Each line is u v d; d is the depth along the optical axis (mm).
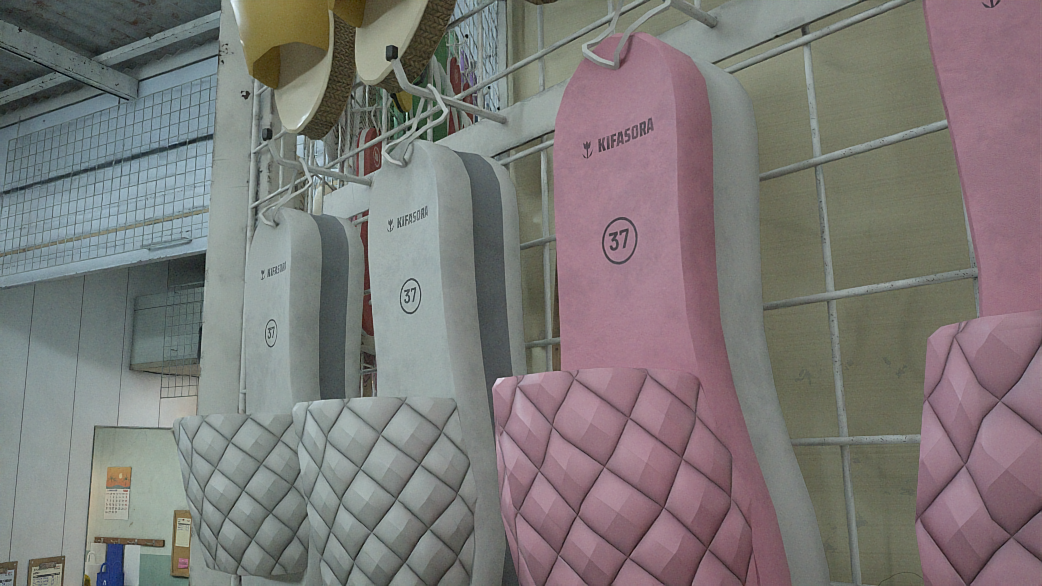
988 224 195
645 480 224
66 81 3305
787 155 1944
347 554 328
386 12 497
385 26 496
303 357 455
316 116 549
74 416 4036
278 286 475
